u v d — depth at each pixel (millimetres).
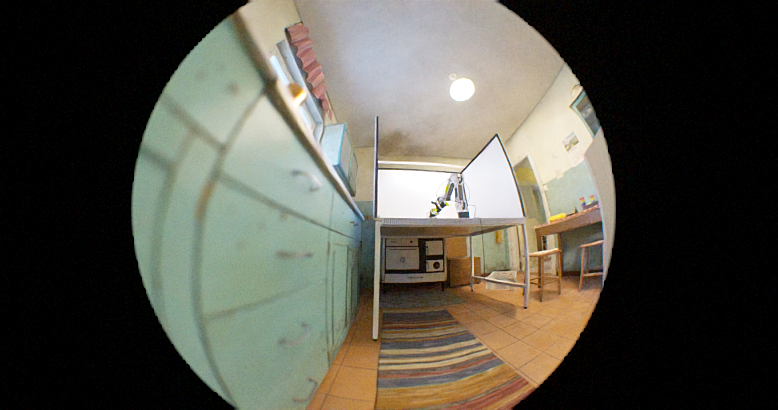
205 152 93
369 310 1186
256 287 170
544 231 969
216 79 71
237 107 122
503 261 2166
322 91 1284
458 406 151
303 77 1013
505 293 1123
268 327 170
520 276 1568
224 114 105
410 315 1048
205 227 101
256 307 160
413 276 1751
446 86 1394
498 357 327
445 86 1397
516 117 1485
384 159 2998
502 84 1082
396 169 2024
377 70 1299
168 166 51
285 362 174
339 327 546
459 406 149
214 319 82
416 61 1138
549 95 752
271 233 222
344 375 382
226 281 119
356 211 936
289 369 174
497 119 1673
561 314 311
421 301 1387
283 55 718
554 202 1140
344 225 707
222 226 126
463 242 2350
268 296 192
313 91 1214
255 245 182
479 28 525
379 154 3002
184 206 73
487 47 706
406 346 613
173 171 56
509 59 706
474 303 1099
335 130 1617
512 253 2014
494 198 1295
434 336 683
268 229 215
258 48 97
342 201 674
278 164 237
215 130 100
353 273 897
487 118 1721
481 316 808
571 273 687
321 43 913
